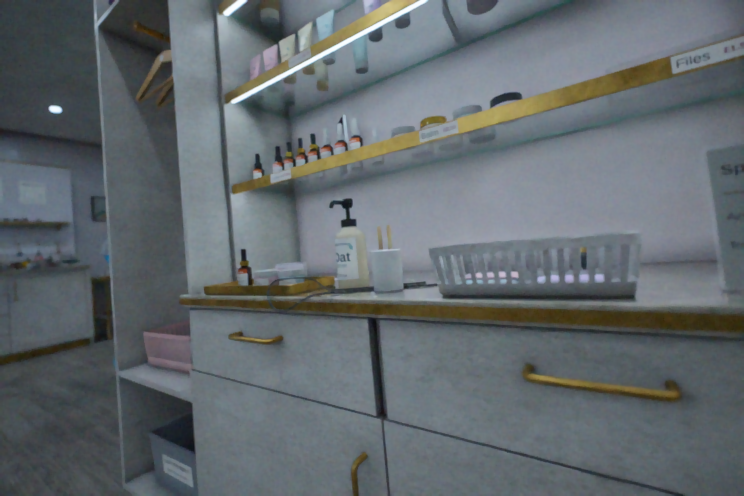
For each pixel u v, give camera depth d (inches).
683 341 12.66
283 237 43.73
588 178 27.07
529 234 29.60
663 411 13.03
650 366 13.22
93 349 138.15
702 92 23.25
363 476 21.29
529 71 29.35
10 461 59.47
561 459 15.03
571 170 27.72
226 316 29.41
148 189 50.37
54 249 154.74
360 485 21.44
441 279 18.14
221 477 30.34
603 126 26.44
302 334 24.13
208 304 30.04
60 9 82.16
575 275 14.82
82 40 93.89
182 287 53.06
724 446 12.10
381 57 37.86
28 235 148.15
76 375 105.48
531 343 15.63
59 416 76.36
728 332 11.65
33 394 92.01
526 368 15.20
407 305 18.68
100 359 121.78
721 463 12.15
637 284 13.94
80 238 163.53
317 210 43.83
